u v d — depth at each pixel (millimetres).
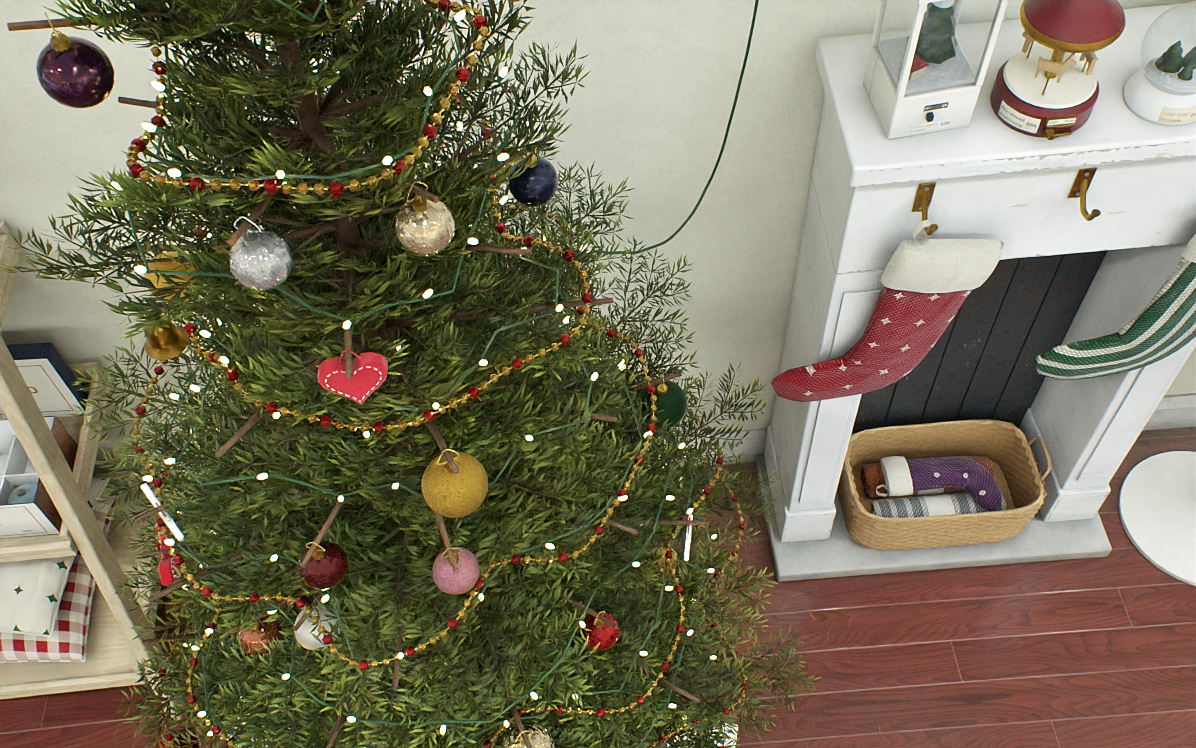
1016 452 2371
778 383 1868
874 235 1647
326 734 1430
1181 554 2367
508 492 1398
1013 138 1493
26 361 1911
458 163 1142
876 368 1835
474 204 1059
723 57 1648
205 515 1117
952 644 2289
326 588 1183
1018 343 2224
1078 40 1379
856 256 1680
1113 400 2054
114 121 1656
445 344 1146
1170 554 2369
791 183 1863
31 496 1885
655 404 1350
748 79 1684
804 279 1938
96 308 1969
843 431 2054
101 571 1952
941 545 2359
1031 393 2368
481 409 1321
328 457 1214
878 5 1602
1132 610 2321
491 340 1106
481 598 1206
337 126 905
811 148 1805
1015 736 2189
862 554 2361
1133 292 1947
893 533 2296
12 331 1999
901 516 2333
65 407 2019
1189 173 1602
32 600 2045
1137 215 1662
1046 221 1655
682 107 1715
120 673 2146
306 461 1220
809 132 1778
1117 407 2071
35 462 1778
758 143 1786
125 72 1591
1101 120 1505
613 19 1581
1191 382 2436
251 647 1412
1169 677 2246
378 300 983
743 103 1719
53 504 1895
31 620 2037
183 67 849
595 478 1306
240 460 1197
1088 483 2288
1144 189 1620
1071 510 2357
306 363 1112
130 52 1566
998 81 1500
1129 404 2056
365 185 870
